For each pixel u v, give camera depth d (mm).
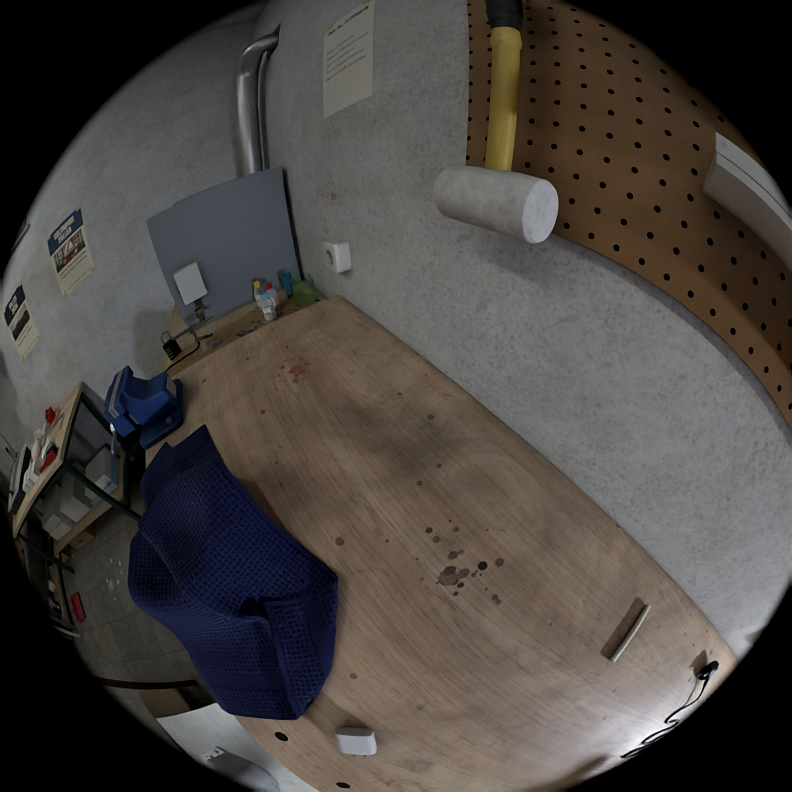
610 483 284
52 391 475
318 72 236
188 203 452
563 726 84
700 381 142
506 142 129
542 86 91
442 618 231
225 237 618
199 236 551
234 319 754
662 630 142
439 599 247
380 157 318
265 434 399
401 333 556
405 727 123
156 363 1111
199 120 442
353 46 147
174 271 556
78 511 580
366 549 289
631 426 232
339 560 278
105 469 805
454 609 238
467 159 208
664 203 93
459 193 170
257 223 663
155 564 168
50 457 309
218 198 514
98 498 734
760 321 57
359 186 401
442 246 342
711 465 143
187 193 712
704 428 148
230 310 791
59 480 576
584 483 327
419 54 130
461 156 228
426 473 362
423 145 252
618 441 254
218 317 771
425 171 280
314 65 221
